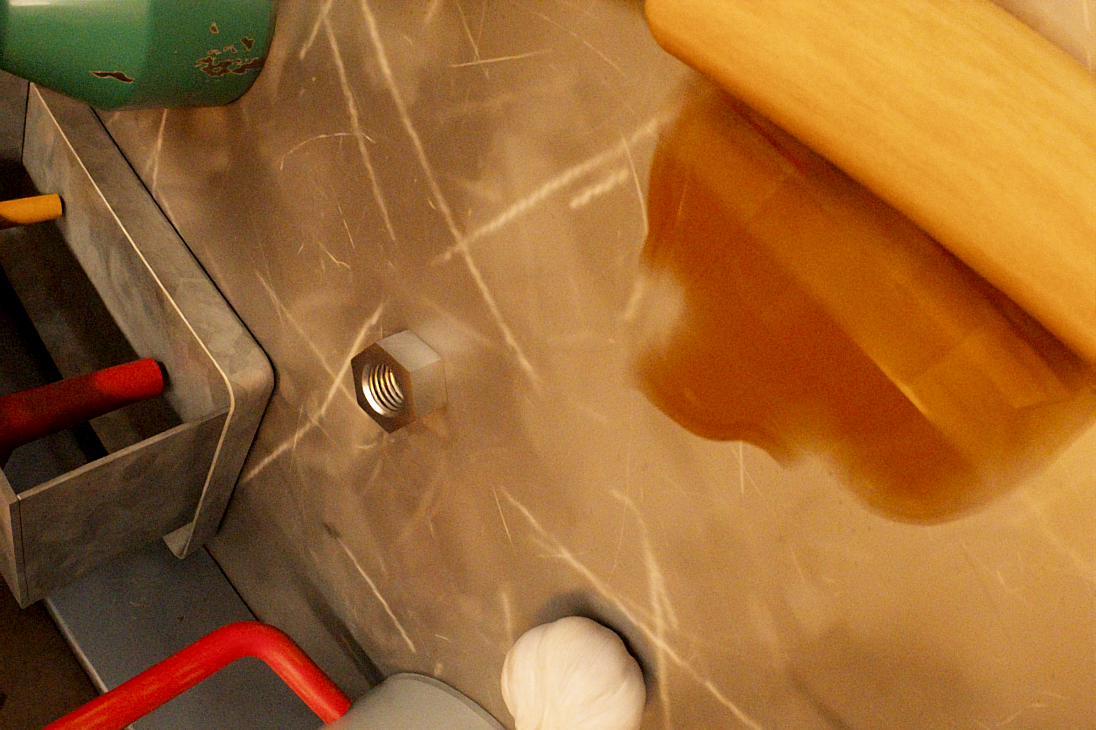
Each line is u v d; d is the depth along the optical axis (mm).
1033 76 102
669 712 249
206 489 345
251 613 427
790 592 205
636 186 193
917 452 170
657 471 219
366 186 252
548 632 234
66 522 288
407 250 250
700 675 235
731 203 178
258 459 359
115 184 330
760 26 122
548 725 220
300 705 406
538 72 199
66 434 431
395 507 302
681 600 229
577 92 194
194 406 378
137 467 300
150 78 233
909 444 171
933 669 185
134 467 298
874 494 181
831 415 182
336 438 311
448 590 300
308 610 382
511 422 247
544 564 261
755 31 123
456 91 217
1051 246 106
